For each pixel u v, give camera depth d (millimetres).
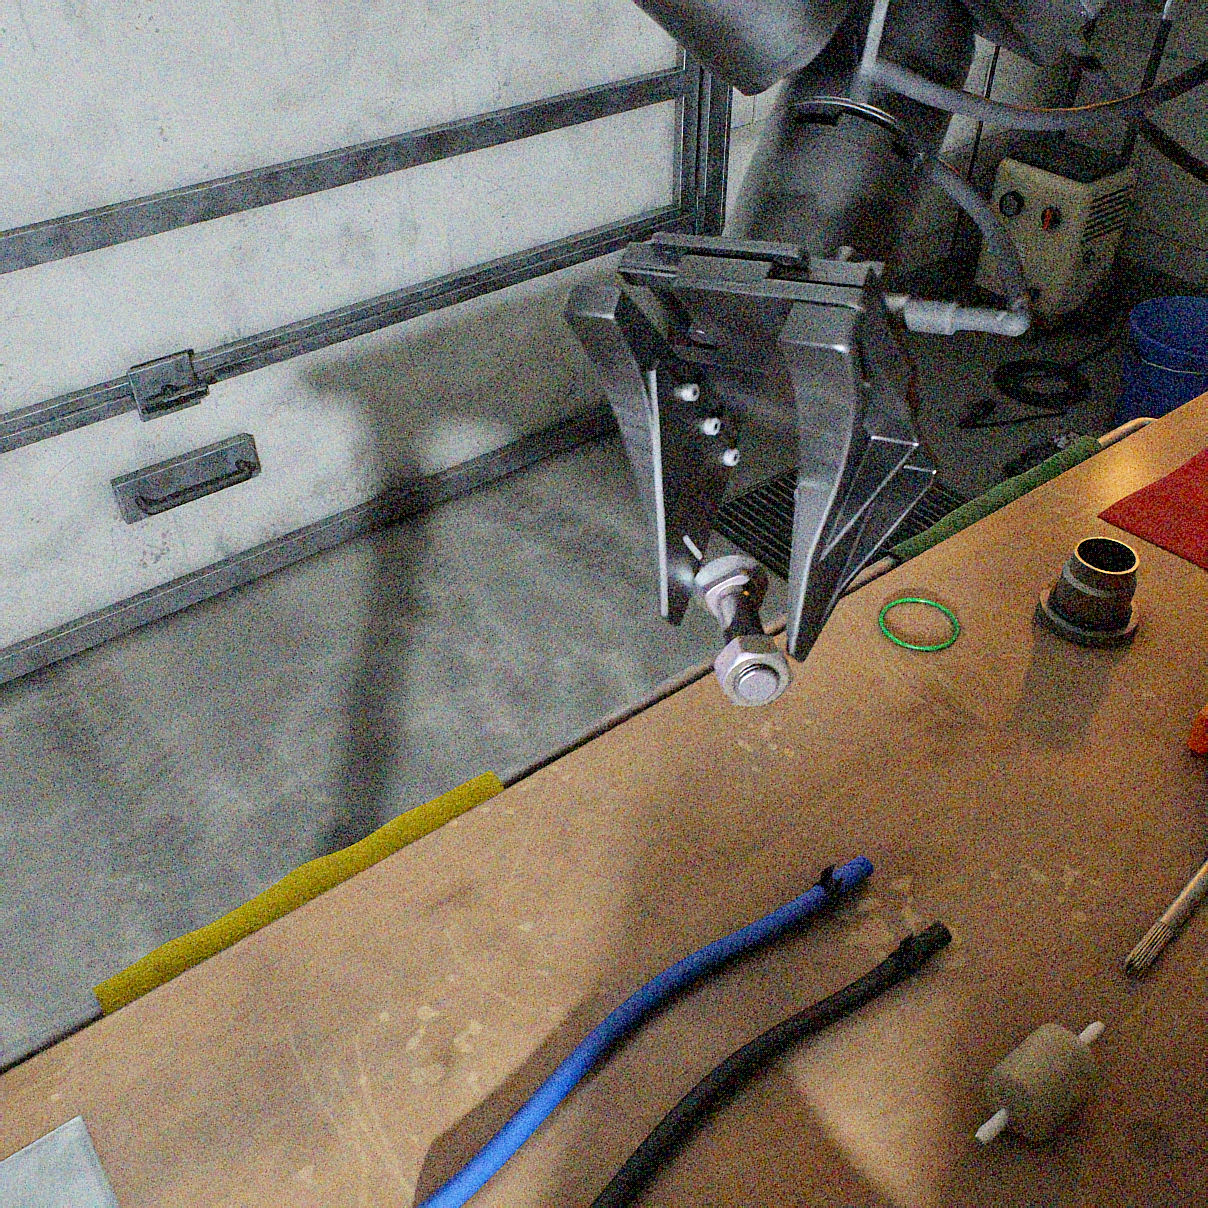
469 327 2240
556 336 2387
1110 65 2828
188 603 2137
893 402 345
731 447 424
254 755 1874
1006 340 2917
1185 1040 525
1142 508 834
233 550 2170
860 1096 506
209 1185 480
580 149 2187
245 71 1743
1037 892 586
